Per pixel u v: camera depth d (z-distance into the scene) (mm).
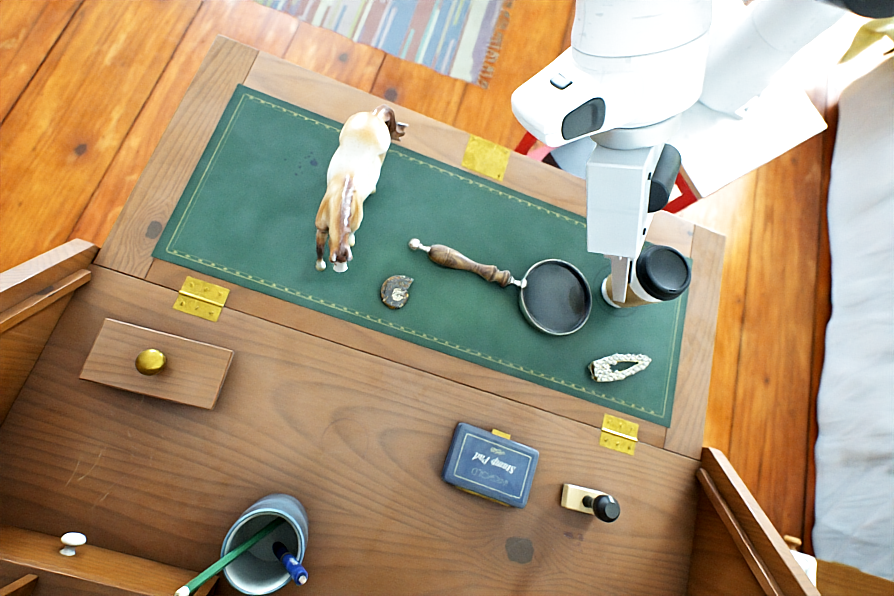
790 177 1776
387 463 518
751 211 1698
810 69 1940
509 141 1552
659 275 523
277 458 496
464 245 598
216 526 470
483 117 1552
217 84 580
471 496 528
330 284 550
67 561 398
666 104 311
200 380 470
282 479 493
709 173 869
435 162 617
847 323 1546
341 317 544
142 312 502
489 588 510
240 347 514
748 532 505
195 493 473
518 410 563
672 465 588
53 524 443
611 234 383
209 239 533
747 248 1655
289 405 511
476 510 526
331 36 1503
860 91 1790
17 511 440
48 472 452
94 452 463
